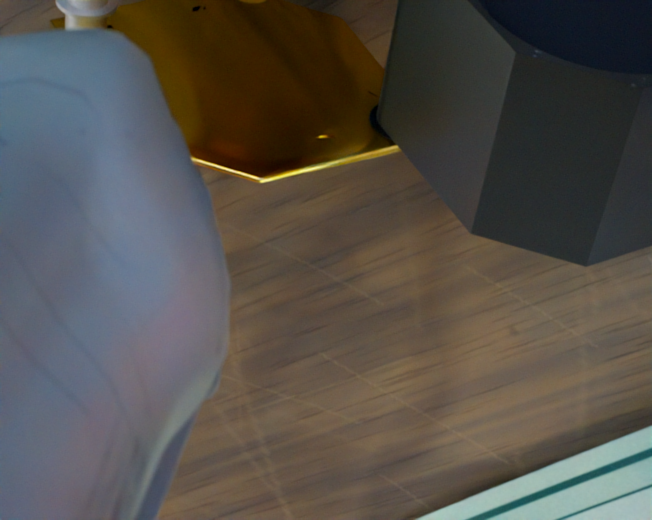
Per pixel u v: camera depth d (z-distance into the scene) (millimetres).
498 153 163
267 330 225
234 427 238
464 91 164
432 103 169
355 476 239
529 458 228
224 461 244
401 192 204
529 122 160
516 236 169
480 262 208
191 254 54
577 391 218
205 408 237
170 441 55
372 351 222
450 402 225
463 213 170
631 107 156
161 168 54
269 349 227
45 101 51
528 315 212
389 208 206
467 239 206
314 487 242
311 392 230
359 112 180
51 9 199
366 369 225
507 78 158
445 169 171
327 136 177
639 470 221
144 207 52
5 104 50
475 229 170
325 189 207
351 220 209
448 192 172
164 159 54
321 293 218
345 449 236
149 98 54
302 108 179
